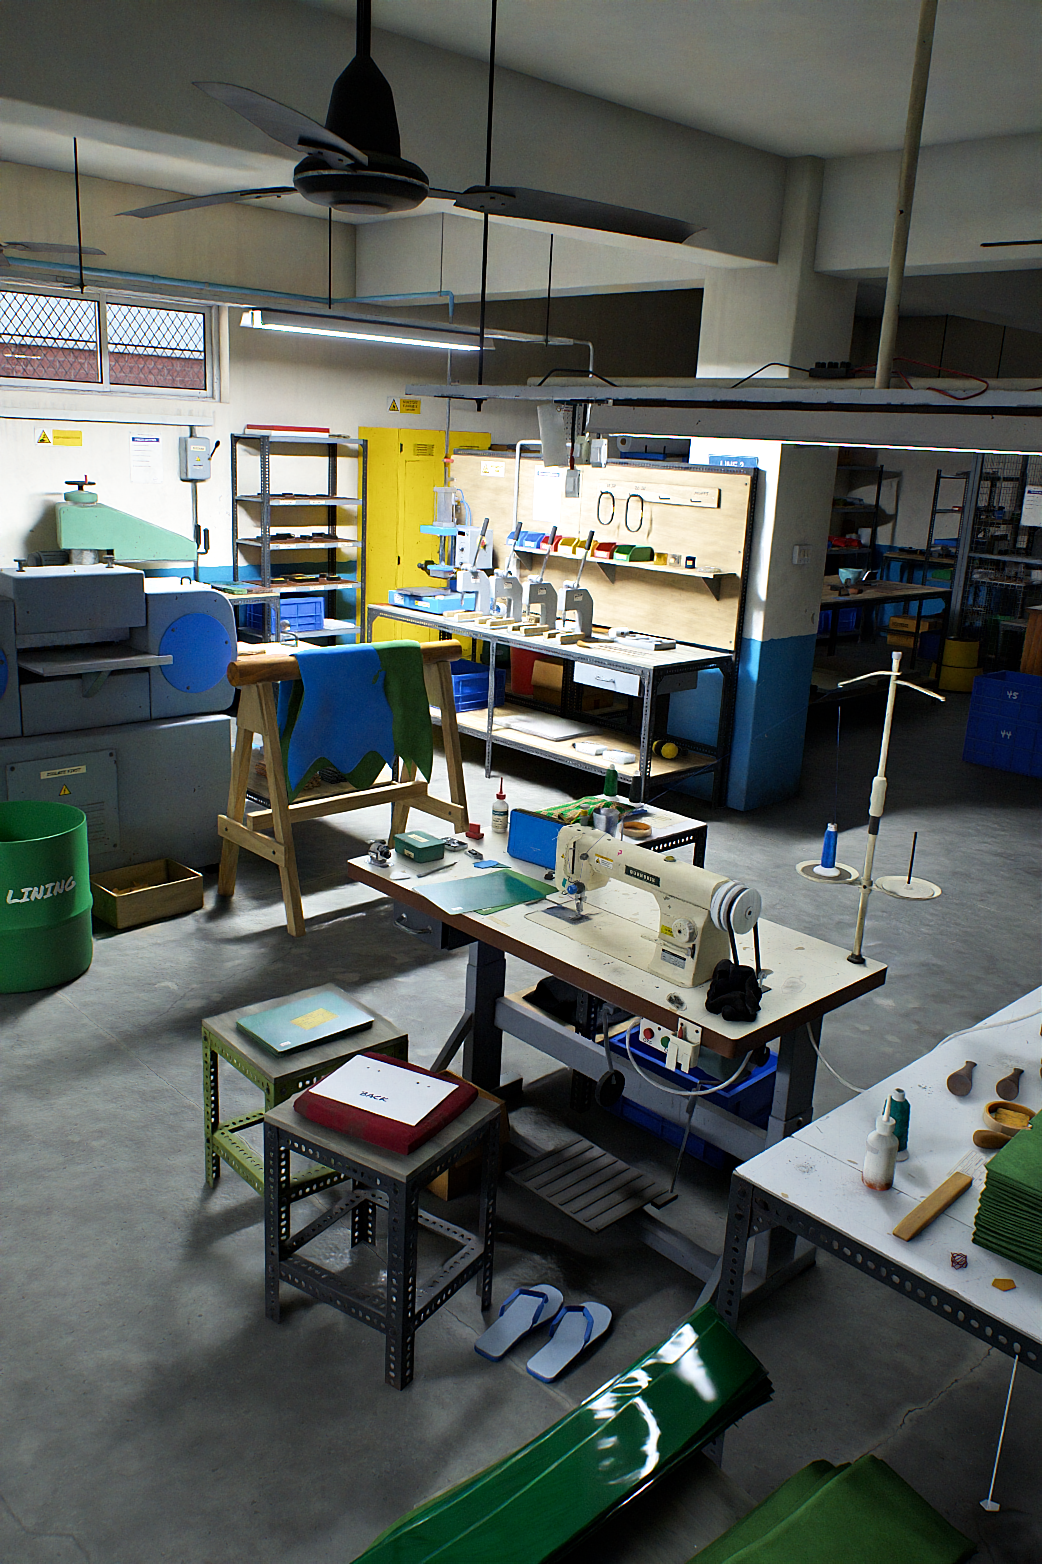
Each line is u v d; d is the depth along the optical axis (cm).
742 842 581.5
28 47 331.9
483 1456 226.0
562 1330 256.8
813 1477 163.4
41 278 442.3
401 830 536.5
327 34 389.7
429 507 832.4
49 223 668.3
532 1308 262.8
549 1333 254.8
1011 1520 217.8
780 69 424.9
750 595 606.7
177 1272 270.7
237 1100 340.2
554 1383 244.2
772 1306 269.1
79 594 449.3
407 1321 237.4
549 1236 288.9
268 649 564.5
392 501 818.6
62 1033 372.2
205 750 489.2
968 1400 245.0
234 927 456.0
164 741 475.8
